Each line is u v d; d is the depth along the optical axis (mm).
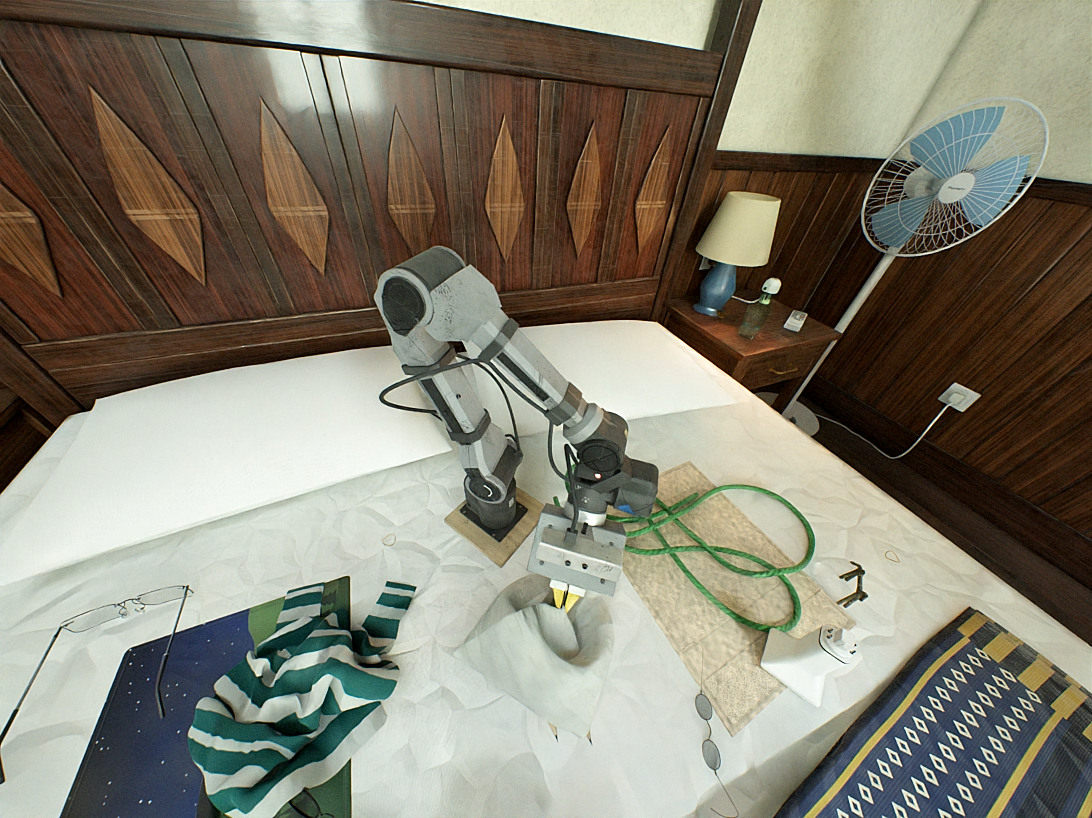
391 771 377
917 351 1410
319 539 567
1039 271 1103
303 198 697
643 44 751
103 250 634
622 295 1162
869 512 676
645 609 518
